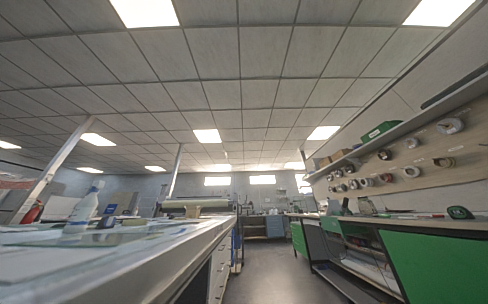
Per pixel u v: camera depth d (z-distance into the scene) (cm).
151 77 167.4
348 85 188.0
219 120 252.5
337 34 131.3
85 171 522.2
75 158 398.2
